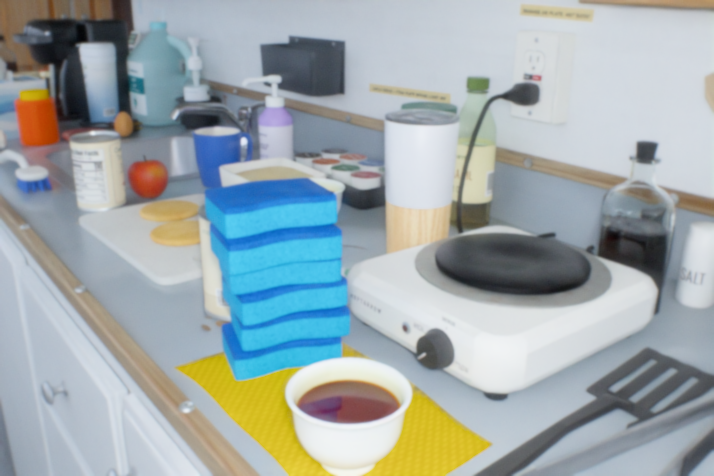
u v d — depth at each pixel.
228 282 0.586
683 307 0.757
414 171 0.787
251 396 0.580
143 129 1.689
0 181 1.221
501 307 0.605
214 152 1.154
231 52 1.634
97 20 1.783
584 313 0.601
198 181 1.234
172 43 1.716
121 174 1.070
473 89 0.941
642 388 0.591
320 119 1.379
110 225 0.968
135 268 0.846
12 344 1.193
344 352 0.653
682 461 0.478
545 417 0.558
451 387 0.599
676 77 0.788
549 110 0.898
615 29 0.838
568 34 0.872
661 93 0.807
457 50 1.054
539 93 0.901
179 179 1.237
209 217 0.596
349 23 1.253
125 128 1.581
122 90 1.857
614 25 0.838
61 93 1.755
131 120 1.596
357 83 1.269
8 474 1.828
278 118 1.242
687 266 0.752
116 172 1.056
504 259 0.689
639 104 0.832
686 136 0.793
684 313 0.743
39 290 0.920
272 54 1.343
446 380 0.610
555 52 0.873
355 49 1.254
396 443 0.522
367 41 1.222
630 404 0.558
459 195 0.890
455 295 0.626
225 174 1.116
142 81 1.681
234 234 0.556
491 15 0.988
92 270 0.838
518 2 0.945
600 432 0.539
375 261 0.705
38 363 1.006
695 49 0.764
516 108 0.941
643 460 0.506
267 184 0.615
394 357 0.648
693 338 0.689
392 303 0.634
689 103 0.782
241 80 1.621
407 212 0.809
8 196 1.133
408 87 1.160
